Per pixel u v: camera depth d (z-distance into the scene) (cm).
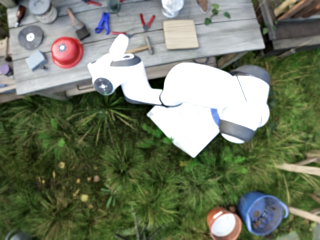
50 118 176.7
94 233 174.4
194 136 119.6
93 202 181.9
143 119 188.9
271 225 173.4
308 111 207.5
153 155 185.6
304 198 203.1
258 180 193.3
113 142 183.7
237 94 49.5
